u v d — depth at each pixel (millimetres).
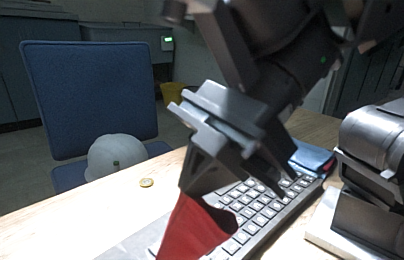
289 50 205
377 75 3041
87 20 2887
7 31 2029
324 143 693
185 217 217
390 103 332
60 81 962
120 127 1136
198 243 231
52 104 968
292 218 439
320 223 410
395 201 336
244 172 200
